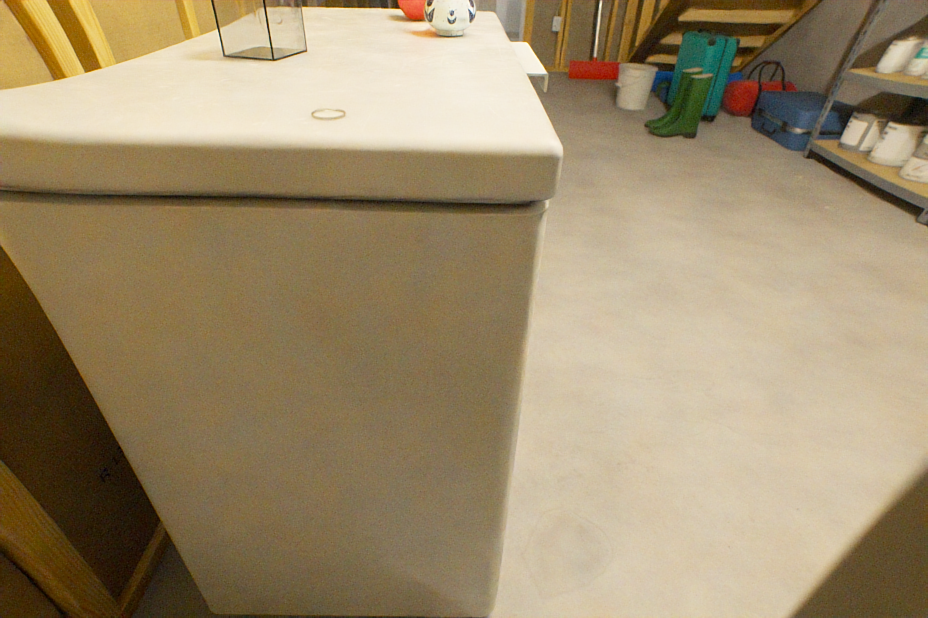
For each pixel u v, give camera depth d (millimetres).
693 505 1114
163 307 500
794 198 2514
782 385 1428
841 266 1981
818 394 1403
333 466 645
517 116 470
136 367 545
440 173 423
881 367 1503
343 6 2459
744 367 1485
